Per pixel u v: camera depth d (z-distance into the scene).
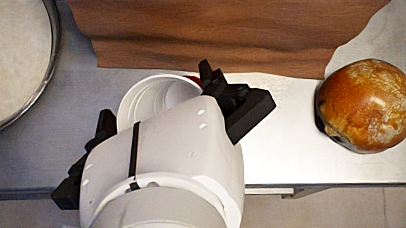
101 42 0.589
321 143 0.648
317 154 0.645
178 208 0.285
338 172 0.642
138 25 0.511
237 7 0.460
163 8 0.465
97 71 0.659
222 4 0.456
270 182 0.638
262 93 0.386
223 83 0.412
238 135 0.373
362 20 0.482
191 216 0.283
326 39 0.533
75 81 0.657
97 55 0.626
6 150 0.640
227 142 0.356
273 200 1.507
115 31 0.535
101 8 0.478
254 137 0.648
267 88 0.659
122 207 0.290
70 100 0.652
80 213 0.342
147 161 0.343
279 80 0.661
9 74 0.649
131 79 0.658
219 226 0.296
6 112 0.631
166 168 0.327
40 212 1.490
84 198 0.351
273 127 0.650
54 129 0.645
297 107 0.655
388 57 0.669
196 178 0.314
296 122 0.652
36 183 0.633
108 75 0.659
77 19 0.513
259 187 0.654
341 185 0.643
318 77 0.654
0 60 0.652
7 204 1.493
